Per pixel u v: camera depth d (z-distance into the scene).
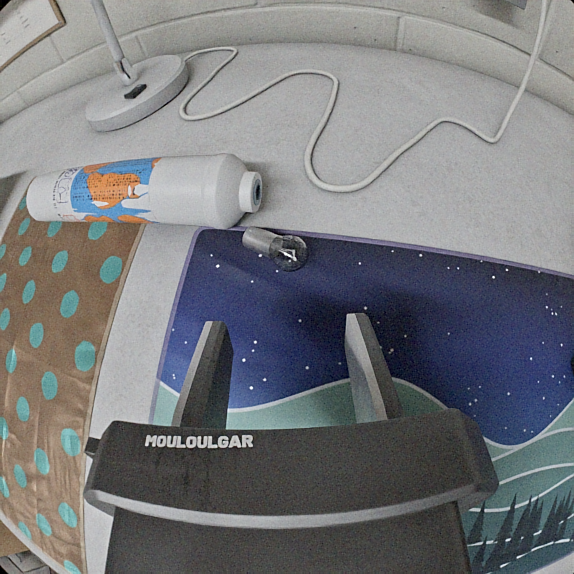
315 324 0.185
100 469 0.054
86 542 0.134
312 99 0.269
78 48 0.313
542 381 0.154
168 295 0.203
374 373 0.093
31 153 0.315
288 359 0.179
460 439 0.057
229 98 0.282
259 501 0.051
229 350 0.127
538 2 0.135
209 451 0.061
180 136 0.265
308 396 0.170
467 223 0.205
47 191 0.195
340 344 0.180
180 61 0.289
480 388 0.160
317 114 0.259
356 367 0.108
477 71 0.298
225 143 0.253
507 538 0.114
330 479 0.054
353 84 0.277
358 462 0.057
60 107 0.359
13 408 0.176
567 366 0.154
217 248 0.210
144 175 0.180
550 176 0.219
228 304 0.194
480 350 0.169
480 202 0.211
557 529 0.103
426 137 0.241
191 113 0.279
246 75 0.299
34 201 0.201
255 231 0.193
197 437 0.064
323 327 0.184
